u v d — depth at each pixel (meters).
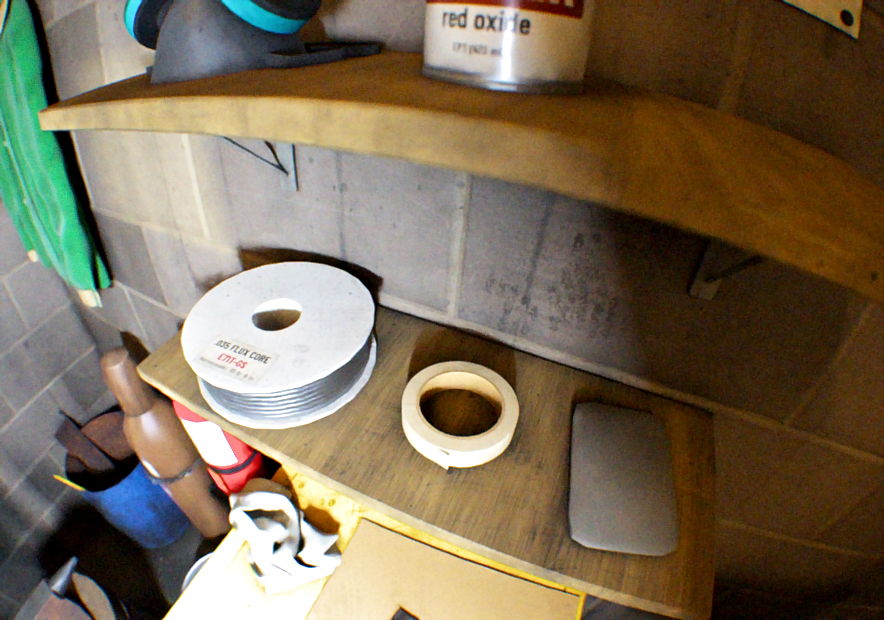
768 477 0.426
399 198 0.424
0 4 0.392
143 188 0.599
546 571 0.287
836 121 0.215
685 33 0.237
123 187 0.624
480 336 0.489
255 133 0.162
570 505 0.322
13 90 0.481
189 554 1.346
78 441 1.174
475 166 0.135
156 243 0.674
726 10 0.213
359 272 0.508
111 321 1.023
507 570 0.617
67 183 0.596
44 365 1.053
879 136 0.199
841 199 0.122
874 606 0.468
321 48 0.266
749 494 0.454
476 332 0.489
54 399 1.110
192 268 0.665
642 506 0.318
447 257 0.443
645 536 0.297
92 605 0.732
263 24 0.206
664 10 0.234
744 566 0.541
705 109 0.240
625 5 0.244
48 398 1.085
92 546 1.271
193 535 1.408
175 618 0.498
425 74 0.198
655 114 0.179
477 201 0.392
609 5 0.248
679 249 0.336
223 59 0.221
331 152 0.423
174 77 0.219
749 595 0.585
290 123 0.152
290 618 0.533
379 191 0.429
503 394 0.391
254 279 0.457
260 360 0.362
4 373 0.907
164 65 0.218
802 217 0.098
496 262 0.423
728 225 0.110
